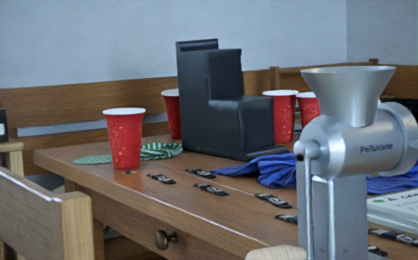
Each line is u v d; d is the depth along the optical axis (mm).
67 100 2255
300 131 1835
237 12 2568
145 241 1387
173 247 1288
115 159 1468
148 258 1954
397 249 895
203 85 1572
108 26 2349
